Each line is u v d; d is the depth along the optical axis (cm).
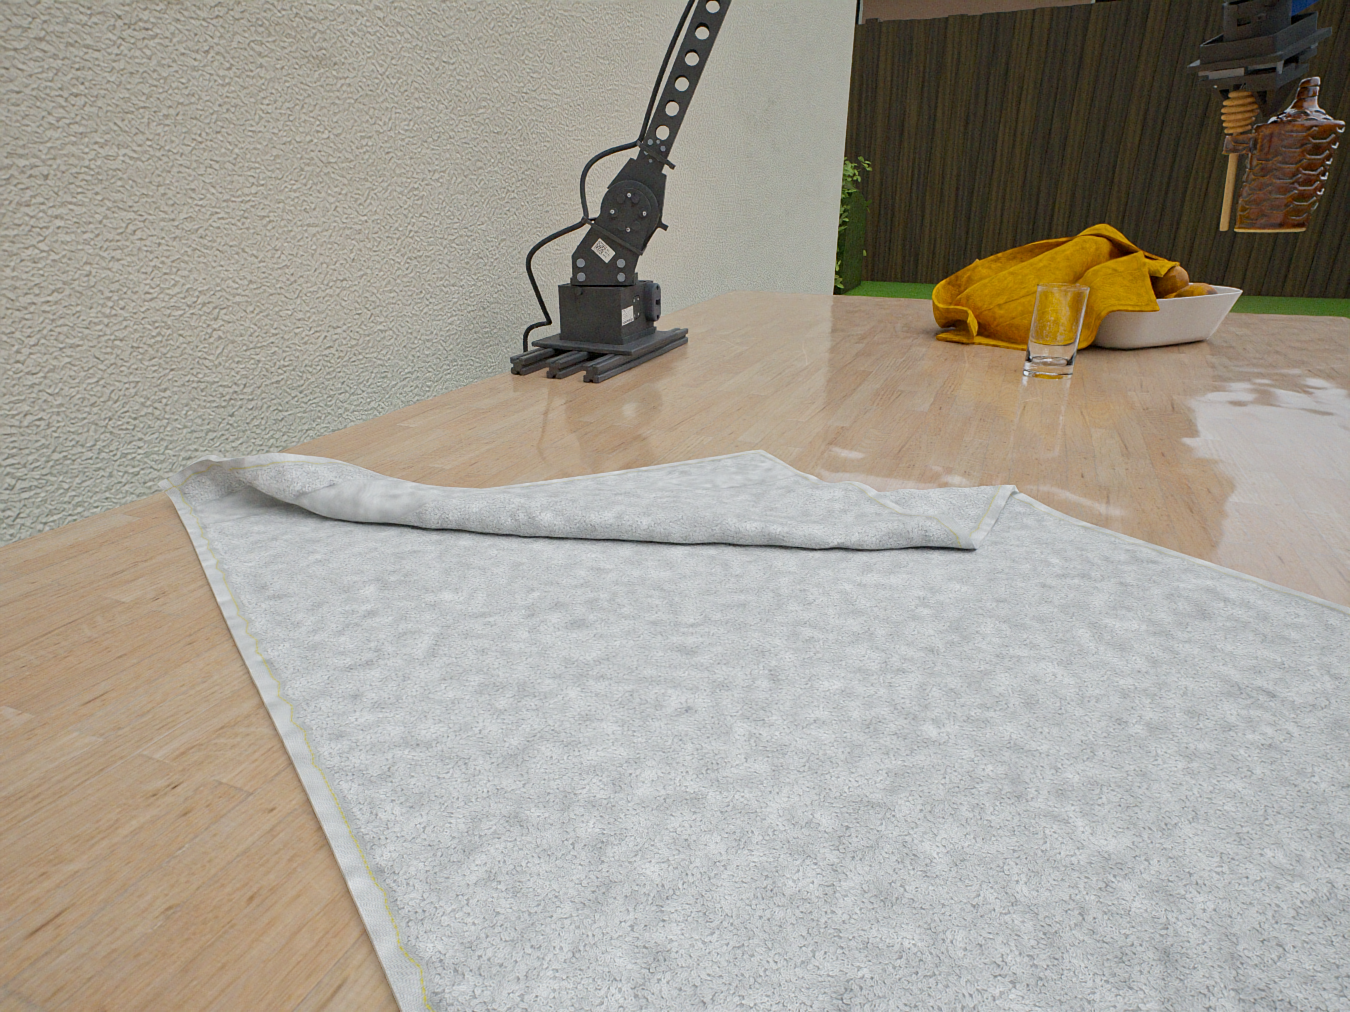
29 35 57.9
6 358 59.2
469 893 26.1
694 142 158.4
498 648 39.4
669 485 60.0
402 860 27.3
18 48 57.4
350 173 84.0
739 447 70.1
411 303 94.6
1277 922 25.4
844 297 157.0
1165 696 36.0
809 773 31.2
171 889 26.9
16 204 58.4
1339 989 23.5
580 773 31.2
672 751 32.4
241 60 71.8
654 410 81.1
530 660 38.4
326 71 79.7
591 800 29.9
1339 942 24.8
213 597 45.0
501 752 32.3
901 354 106.7
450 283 100.2
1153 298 103.0
